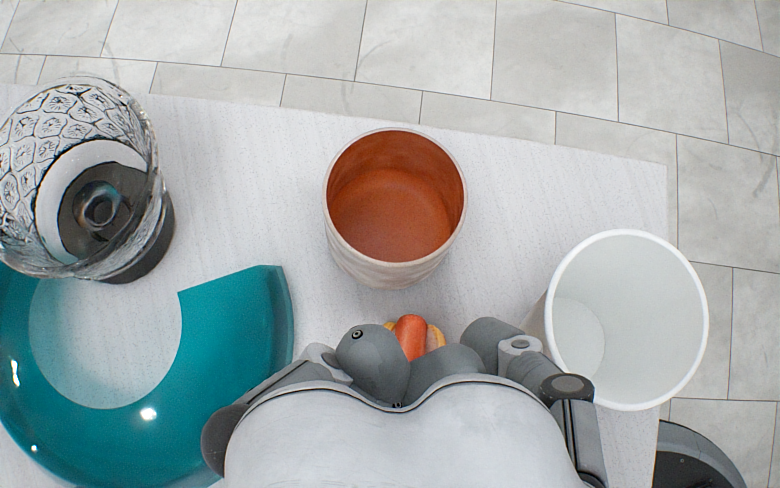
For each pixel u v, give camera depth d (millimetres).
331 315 439
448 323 441
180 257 443
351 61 1500
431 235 454
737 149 1502
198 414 418
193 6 1520
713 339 1382
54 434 408
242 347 430
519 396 139
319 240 450
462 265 451
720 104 1530
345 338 208
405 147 411
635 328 394
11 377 415
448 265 450
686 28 1580
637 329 391
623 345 407
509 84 1505
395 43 1517
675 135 1499
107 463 406
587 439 182
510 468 126
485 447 128
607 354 426
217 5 1523
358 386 205
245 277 442
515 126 1480
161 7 1516
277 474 126
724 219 1454
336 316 439
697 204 1459
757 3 1625
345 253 381
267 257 446
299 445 129
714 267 1424
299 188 458
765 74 1565
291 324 436
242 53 1493
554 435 137
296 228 452
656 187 472
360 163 427
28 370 417
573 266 367
